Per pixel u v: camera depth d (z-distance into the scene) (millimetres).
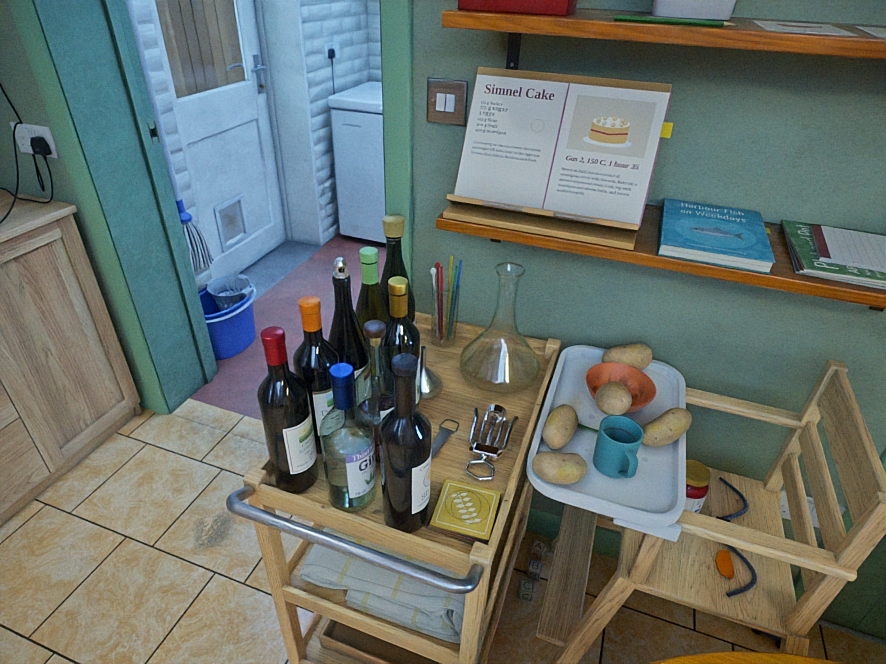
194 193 2314
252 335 2537
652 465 974
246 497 877
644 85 935
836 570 827
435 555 819
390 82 1150
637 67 991
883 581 1393
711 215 1007
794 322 1131
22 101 1552
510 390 1158
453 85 1111
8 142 1659
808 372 1176
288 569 1110
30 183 1722
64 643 1430
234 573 1604
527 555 1681
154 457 1959
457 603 962
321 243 3392
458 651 999
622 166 944
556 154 974
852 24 844
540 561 1665
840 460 912
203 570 1609
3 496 1658
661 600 1575
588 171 961
